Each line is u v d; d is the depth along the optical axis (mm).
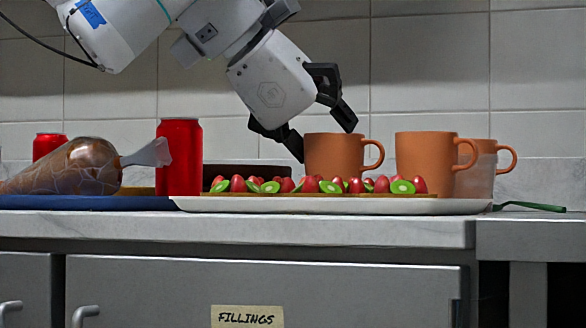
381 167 1986
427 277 1224
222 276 1318
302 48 2071
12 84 2316
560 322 1583
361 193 1347
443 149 1562
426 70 1980
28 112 2299
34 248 1470
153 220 1348
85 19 1431
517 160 1894
